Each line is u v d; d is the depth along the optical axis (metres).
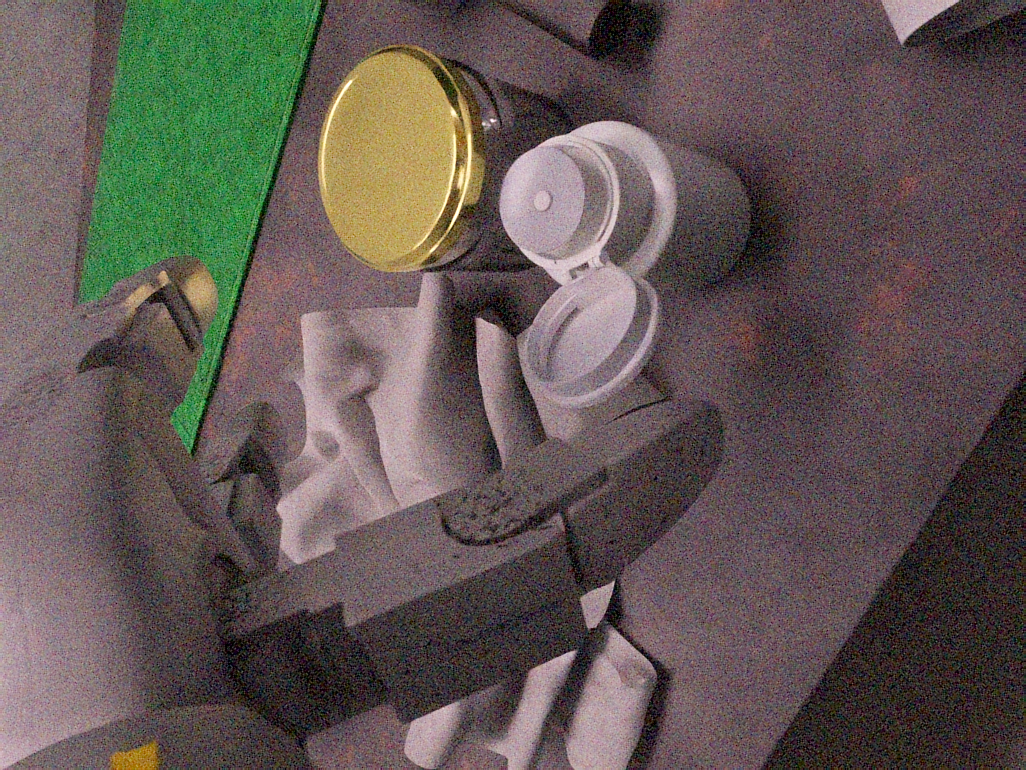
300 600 0.108
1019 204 0.219
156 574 0.099
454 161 0.242
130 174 0.570
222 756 0.075
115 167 0.585
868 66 0.240
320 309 0.444
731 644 0.298
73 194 0.669
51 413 0.119
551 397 0.201
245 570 0.135
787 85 0.257
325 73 0.414
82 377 0.128
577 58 0.310
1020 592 0.888
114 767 0.071
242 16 0.451
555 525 0.108
